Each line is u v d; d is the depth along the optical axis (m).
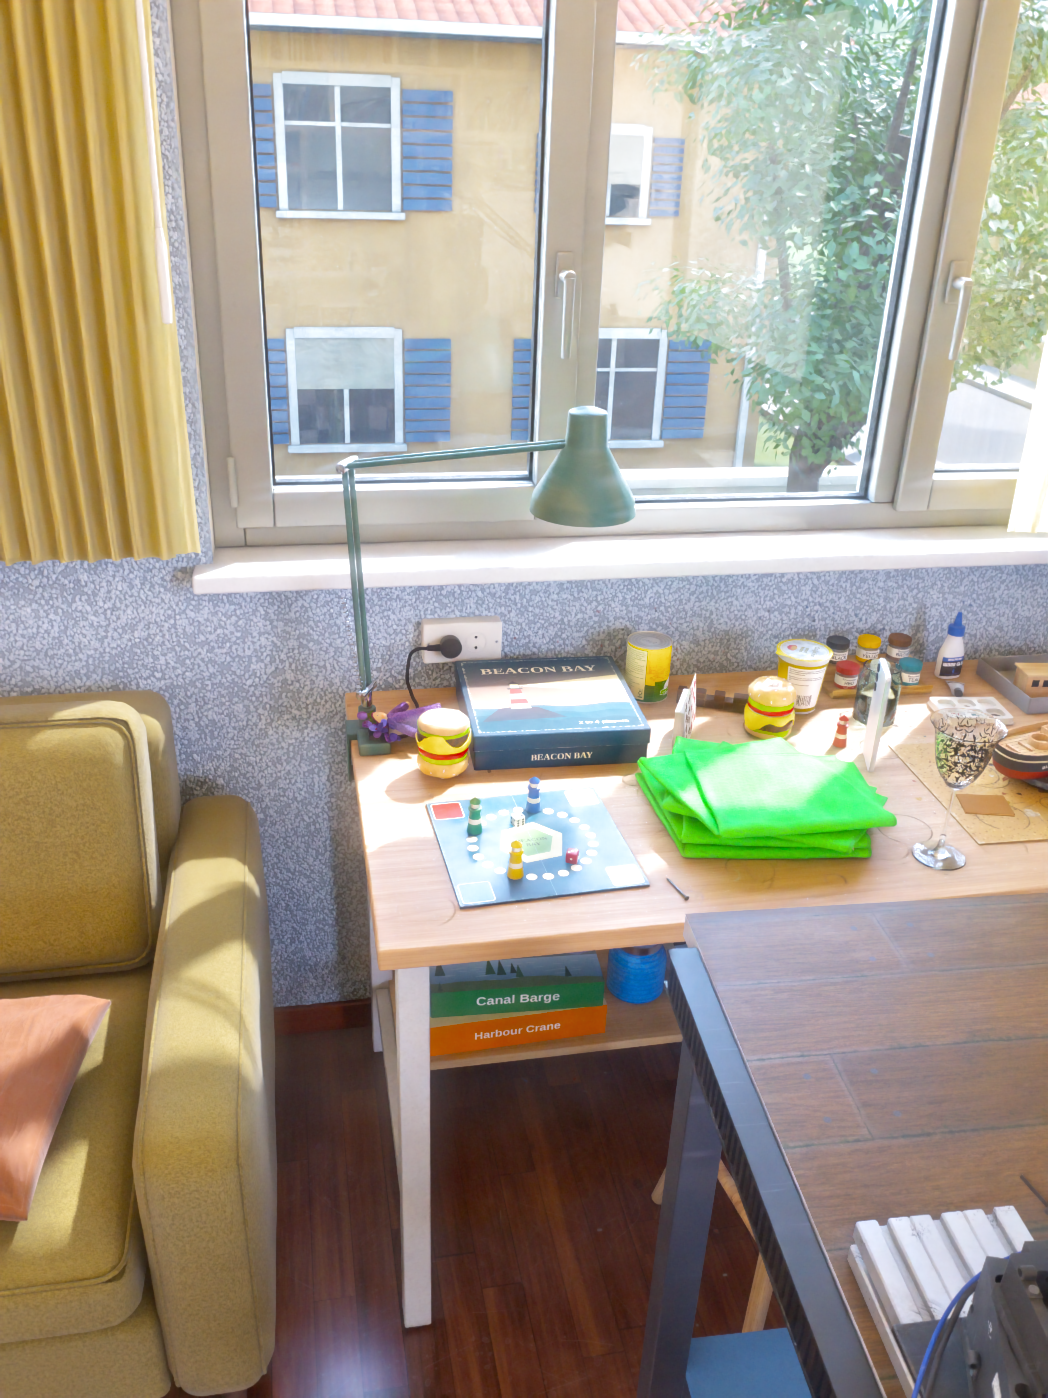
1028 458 1.987
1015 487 2.137
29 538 1.716
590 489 1.523
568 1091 2.190
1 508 1.689
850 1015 1.062
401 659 1.994
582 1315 1.774
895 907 1.214
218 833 1.850
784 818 1.543
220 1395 1.640
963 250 1.918
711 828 1.520
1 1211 1.338
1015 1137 0.937
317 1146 2.050
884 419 2.060
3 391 1.642
